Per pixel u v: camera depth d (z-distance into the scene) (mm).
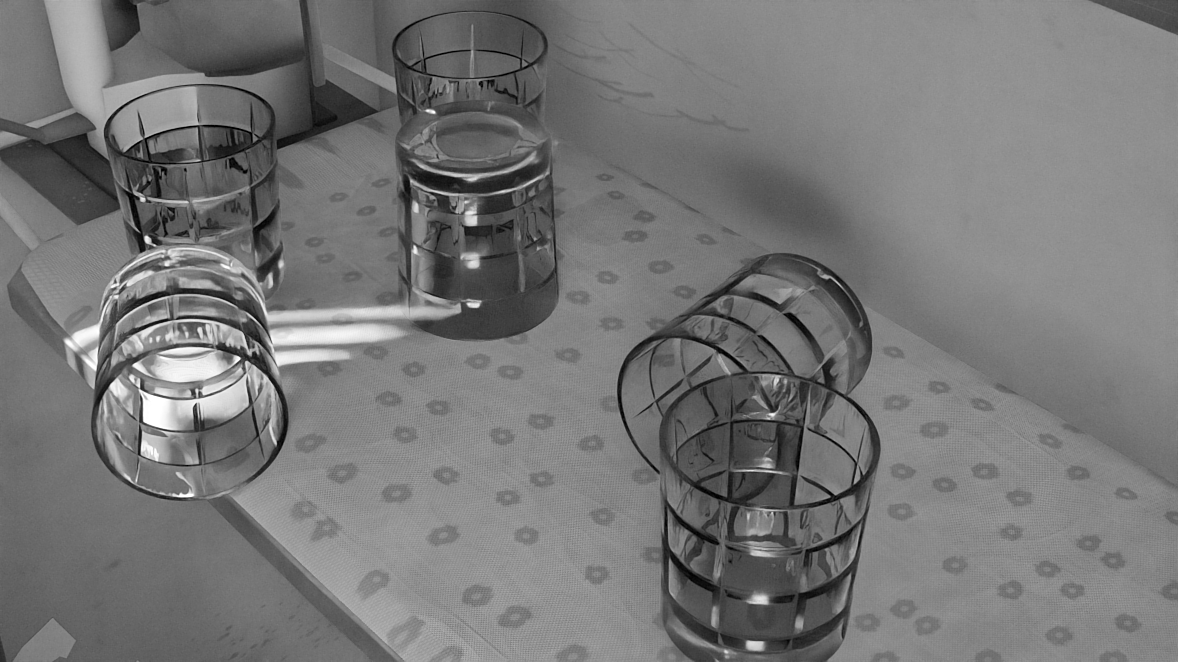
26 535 1264
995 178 866
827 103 938
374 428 819
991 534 761
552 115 1138
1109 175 812
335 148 1038
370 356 866
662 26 1019
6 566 1265
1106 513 773
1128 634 711
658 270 931
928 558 748
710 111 1015
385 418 825
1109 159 808
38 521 1266
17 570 1273
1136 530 764
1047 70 816
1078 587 734
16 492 1241
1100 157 812
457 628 715
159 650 1409
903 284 946
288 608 1490
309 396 839
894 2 873
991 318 905
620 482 788
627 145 1088
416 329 885
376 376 852
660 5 1013
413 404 834
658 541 756
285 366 859
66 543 1293
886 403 837
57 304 913
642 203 990
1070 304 860
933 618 718
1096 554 751
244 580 1438
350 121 1097
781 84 960
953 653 702
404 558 748
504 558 747
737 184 1021
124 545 1332
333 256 940
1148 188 797
